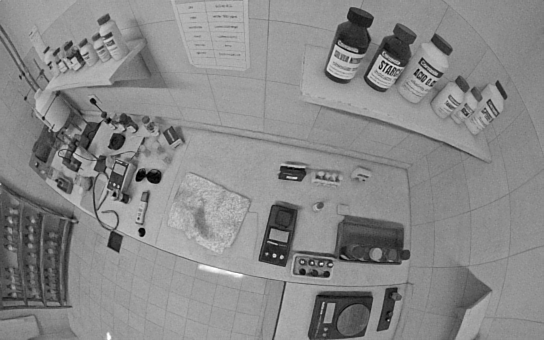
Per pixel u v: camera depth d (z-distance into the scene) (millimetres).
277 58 473
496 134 280
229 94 648
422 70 269
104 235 1391
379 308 561
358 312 515
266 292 1308
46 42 301
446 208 519
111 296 1131
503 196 225
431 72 255
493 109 218
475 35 167
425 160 708
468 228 372
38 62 394
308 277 612
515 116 160
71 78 377
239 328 1159
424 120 324
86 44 327
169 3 333
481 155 303
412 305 499
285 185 793
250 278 1355
